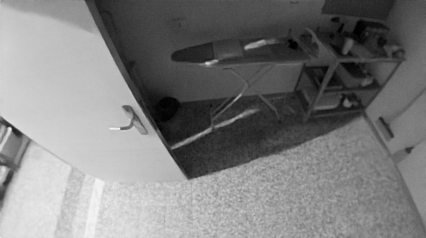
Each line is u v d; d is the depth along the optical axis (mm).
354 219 1204
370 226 1136
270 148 1736
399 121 1343
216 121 1988
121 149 999
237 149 1754
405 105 1262
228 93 2049
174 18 1301
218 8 1271
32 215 1281
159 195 1490
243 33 1461
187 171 1633
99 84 588
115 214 1369
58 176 1591
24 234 1141
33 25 368
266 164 1631
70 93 602
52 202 1397
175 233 1279
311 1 1234
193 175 1605
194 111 2097
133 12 1213
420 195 1053
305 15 1335
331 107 1768
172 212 1392
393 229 1068
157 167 1258
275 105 2087
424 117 1062
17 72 475
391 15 1249
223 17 1333
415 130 1158
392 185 1320
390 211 1173
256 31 1451
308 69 1734
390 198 1247
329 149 1666
